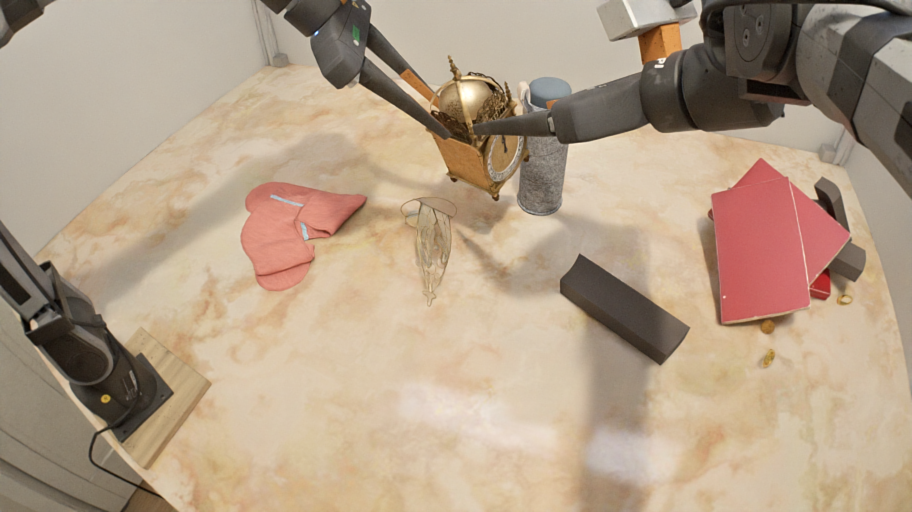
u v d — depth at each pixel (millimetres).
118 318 451
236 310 488
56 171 566
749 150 711
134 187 684
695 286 492
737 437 316
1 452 370
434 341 461
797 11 139
